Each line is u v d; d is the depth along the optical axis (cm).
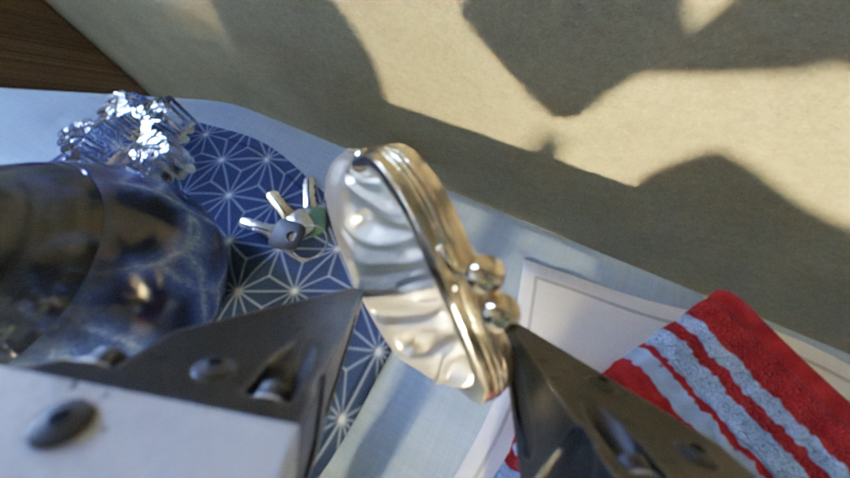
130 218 16.2
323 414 7.3
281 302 22.1
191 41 38.8
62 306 13.7
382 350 20.2
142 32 43.7
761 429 15.9
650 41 15.4
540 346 9.7
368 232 10.2
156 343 6.0
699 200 22.0
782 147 16.5
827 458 15.2
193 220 19.3
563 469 6.6
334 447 18.5
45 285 13.4
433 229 7.6
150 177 19.8
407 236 8.6
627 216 27.0
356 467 18.1
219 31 33.7
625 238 29.8
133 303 15.4
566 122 21.9
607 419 6.9
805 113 14.8
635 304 19.4
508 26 18.1
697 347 17.4
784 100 14.8
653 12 14.4
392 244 9.1
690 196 22.0
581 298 20.0
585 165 24.4
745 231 22.3
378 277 10.6
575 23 16.3
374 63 26.2
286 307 8.6
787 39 13.0
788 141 16.1
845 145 15.1
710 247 25.3
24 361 13.3
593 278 20.5
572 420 6.6
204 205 26.1
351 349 20.4
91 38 56.7
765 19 12.8
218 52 37.9
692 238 25.5
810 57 13.1
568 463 6.5
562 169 26.0
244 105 48.2
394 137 34.7
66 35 55.1
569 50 17.6
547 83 20.0
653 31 15.0
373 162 8.4
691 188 21.4
